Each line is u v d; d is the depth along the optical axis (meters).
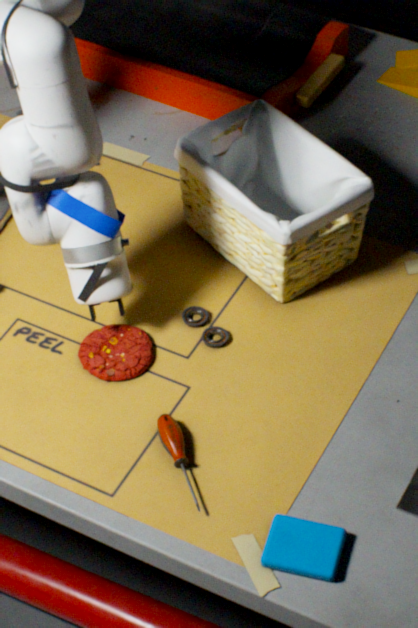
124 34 2.084
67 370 1.657
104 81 2.075
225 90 1.961
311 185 1.756
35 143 1.519
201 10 2.133
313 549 1.447
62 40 1.452
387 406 1.609
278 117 1.779
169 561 1.472
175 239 1.821
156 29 2.117
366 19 3.782
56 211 1.581
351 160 1.936
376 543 1.470
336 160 1.717
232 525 1.490
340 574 1.442
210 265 1.784
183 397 1.623
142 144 1.969
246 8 2.111
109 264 1.613
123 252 1.624
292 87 1.986
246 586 1.434
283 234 1.626
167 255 1.799
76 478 1.540
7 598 2.206
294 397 1.620
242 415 1.602
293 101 1.991
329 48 2.053
